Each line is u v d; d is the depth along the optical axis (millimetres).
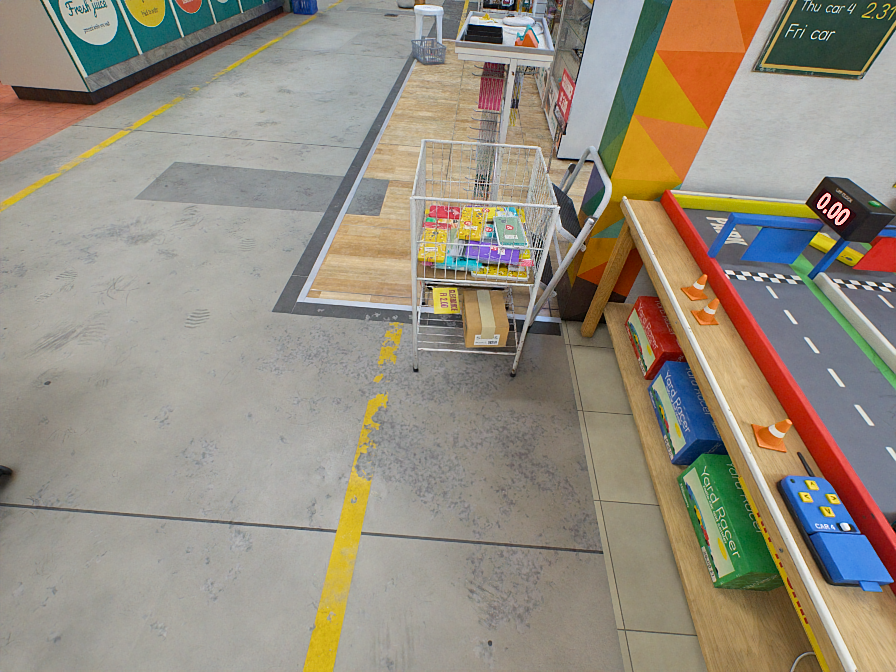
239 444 1338
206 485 1240
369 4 7243
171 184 2478
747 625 919
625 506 1269
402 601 1062
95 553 1098
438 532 1185
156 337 1634
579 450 1393
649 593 1107
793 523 646
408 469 1312
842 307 1013
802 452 736
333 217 2322
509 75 1249
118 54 3424
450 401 1502
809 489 656
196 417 1397
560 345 1731
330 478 1277
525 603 1075
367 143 3062
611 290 1578
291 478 1270
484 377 1588
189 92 3607
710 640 896
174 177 2540
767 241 1041
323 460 1316
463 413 1469
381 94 3870
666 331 1356
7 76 3158
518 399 1526
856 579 564
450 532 1186
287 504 1215
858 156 1264
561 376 1614
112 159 2658
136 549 1110
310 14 6282
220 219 2246
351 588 1076
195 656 963
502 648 1006
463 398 1515
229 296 1823
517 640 1019
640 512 1258
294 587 1070
